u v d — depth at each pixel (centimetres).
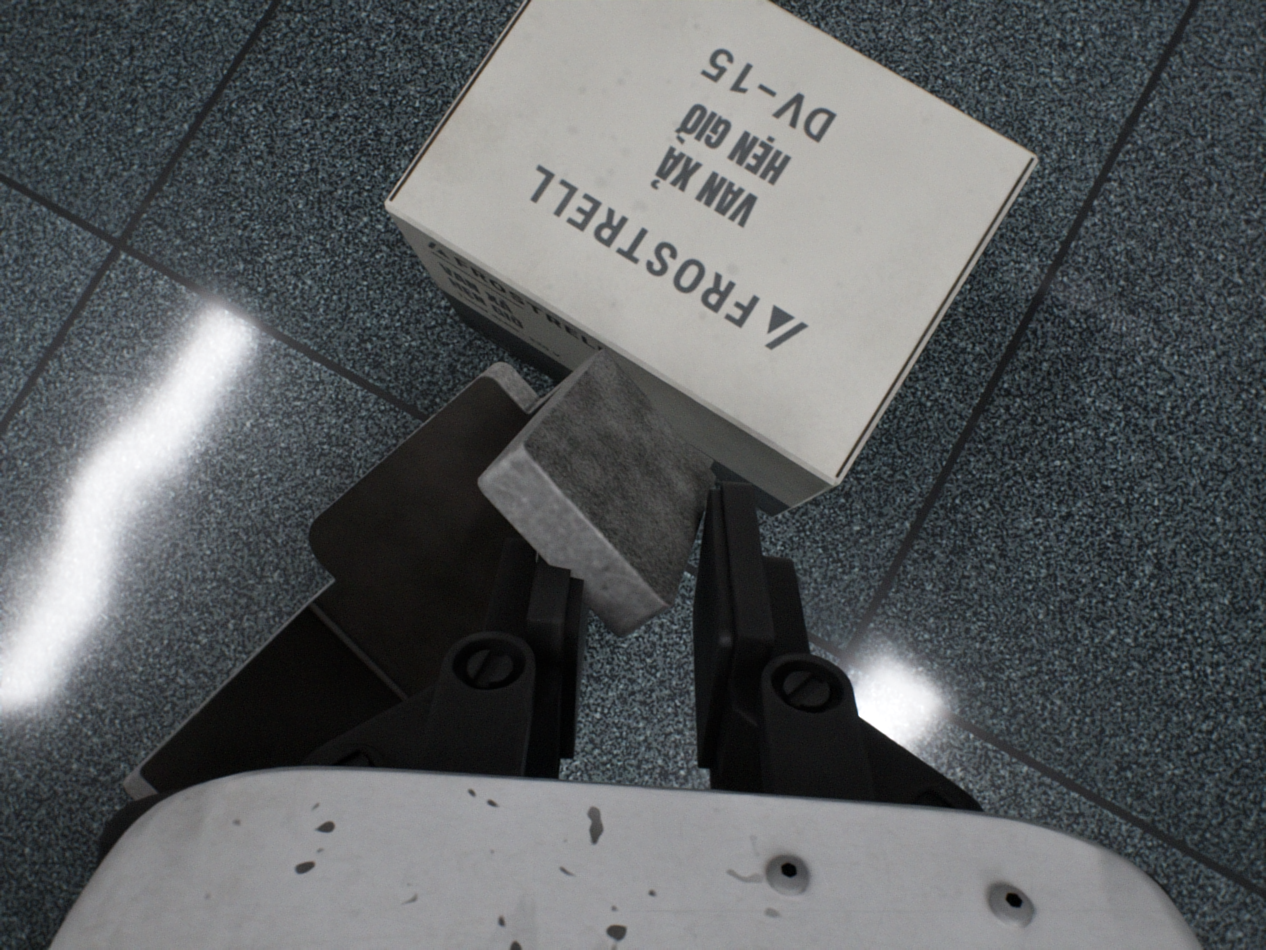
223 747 17.3
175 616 32.1
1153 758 30.9
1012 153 22.6
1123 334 32.6
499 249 22.6
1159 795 30.8
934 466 32.2
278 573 32.2
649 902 7.6
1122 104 33.6
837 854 8.2
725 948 7.3
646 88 23.0
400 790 8.5
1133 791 30.8
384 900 7.5
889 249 22.4
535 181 22.8
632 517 13.8
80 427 33.0
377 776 8.6
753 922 7.6
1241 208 33.1
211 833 8.0
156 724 31.7
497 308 26.4
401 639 19.8
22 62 34.7
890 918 7.7
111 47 34.7
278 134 34.1
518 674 12.0
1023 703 31.2
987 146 22.7
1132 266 32.9
